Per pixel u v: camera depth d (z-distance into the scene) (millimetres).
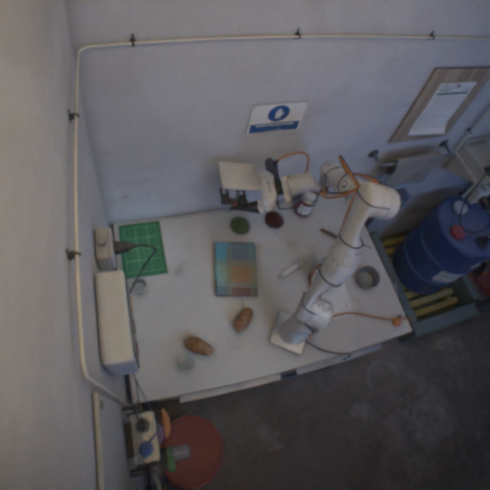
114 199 1467
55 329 409
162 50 985
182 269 1493
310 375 1975
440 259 1928
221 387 1280
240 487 1600
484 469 1717
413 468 1693
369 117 1407
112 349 730
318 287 1060
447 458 1730
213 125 1255
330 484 1630
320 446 1734
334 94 1261
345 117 1374
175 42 974
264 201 1290
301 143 1440
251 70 1103
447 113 1486
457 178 2099
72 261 598
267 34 1013
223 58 1048
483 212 1976
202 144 1319
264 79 1142
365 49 1127
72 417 407
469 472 1703
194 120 1217
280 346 1309
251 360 1279
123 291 817
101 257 931
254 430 1771
